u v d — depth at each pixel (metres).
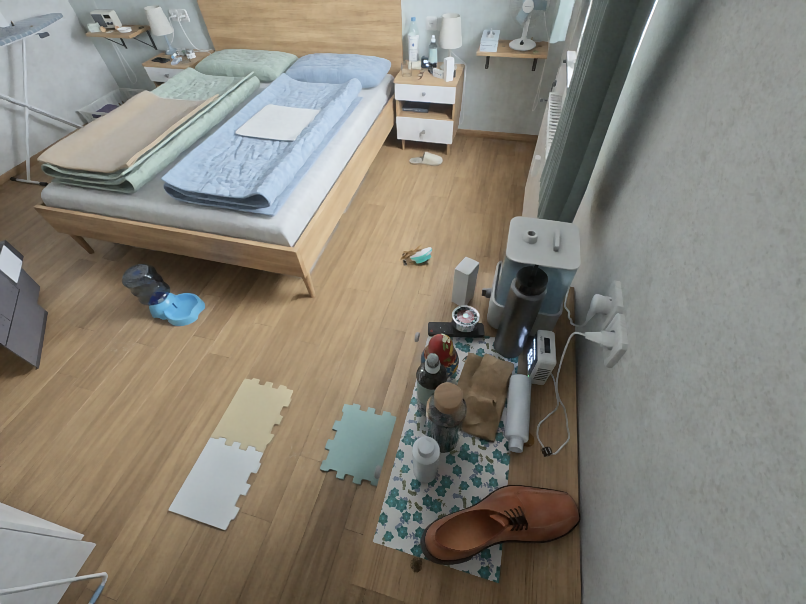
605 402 0.700
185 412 1.726
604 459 0.657
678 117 0.619
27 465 1.604
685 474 0.430
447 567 0.671
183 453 1.608
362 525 1.409
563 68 2.035
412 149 3.111
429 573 0.666
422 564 0.675
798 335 0.317
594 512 0.657
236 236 1.890
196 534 1.414
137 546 1.397
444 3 2.553
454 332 0.965
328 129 2.174
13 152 3.079
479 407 0.820
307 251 1.912
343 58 2.774
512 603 0.635
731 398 0.380
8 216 2.760
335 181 2.198
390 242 2.399
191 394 1.782
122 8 3.175
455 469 0.773
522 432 0.767
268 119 2.241
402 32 2.753
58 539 1.260
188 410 1.732
